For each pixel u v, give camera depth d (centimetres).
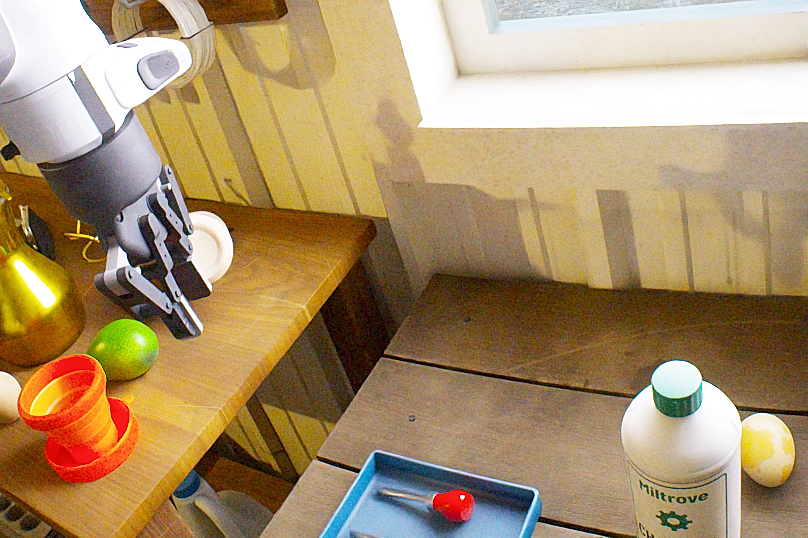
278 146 87.9
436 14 76.7
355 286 82.8
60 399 58.1
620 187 64.6
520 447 55.0
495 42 76.7
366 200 84.7
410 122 73.6
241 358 64.8
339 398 103.1
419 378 65.6
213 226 71.0
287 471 123.6
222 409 59.2
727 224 63.3
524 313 70.1
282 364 109.4
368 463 55.2
